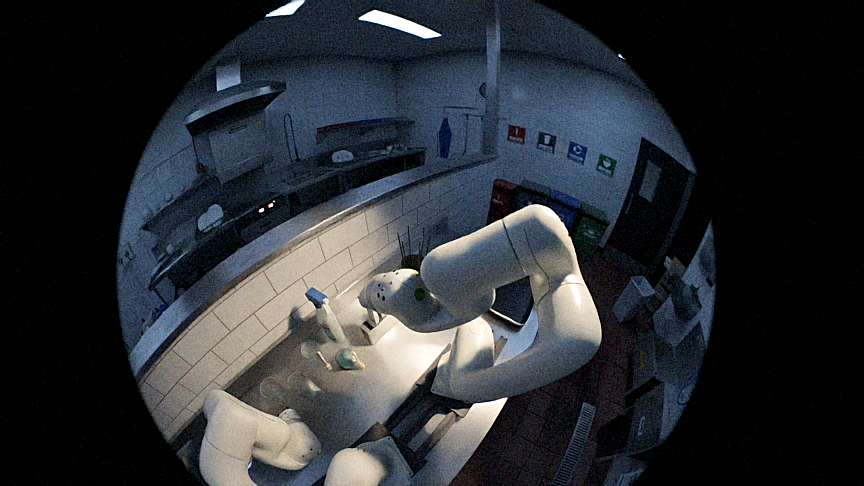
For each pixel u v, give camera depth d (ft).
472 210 4.959
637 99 2.659
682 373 1.726
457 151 10.992
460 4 2.136
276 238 1.706
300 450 0.973
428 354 2.176
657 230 4.910
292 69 5.123
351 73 7.477
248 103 4.677
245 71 3.478
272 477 0.994
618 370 3.935
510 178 9.992
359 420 1.626
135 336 2.729
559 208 7.691
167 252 4.309
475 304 0.896
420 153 12.628
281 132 6.891
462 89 8.203
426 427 1.592
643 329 4.738
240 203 6.586
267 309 1.753
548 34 2.502
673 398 1.395
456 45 5.783
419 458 1.288
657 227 4.855
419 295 1.018
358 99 8.918
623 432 2.217
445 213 3.908
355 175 11.819
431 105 9.899
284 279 1.817
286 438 0.910
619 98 3.405
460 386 0.961
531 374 0.655
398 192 2.562
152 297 3.865
